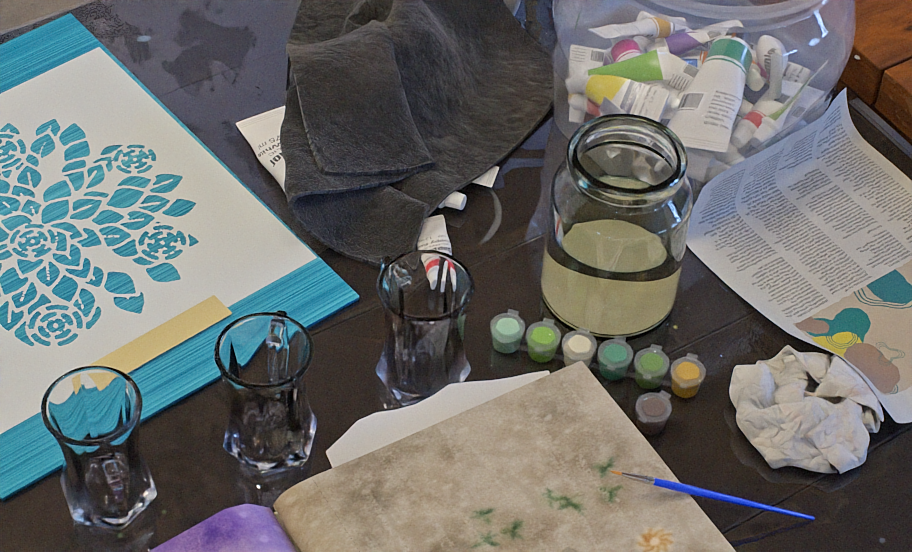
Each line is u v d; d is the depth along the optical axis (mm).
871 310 1326
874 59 1487
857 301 1332
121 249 1342
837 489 1213
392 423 1198
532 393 1212
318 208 1345
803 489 1216
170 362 1267
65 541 1165
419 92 1421
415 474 1163
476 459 1173
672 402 1262
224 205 1376
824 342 1298
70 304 1301
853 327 1314
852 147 1450
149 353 1269
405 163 1376
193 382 1255
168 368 1263
